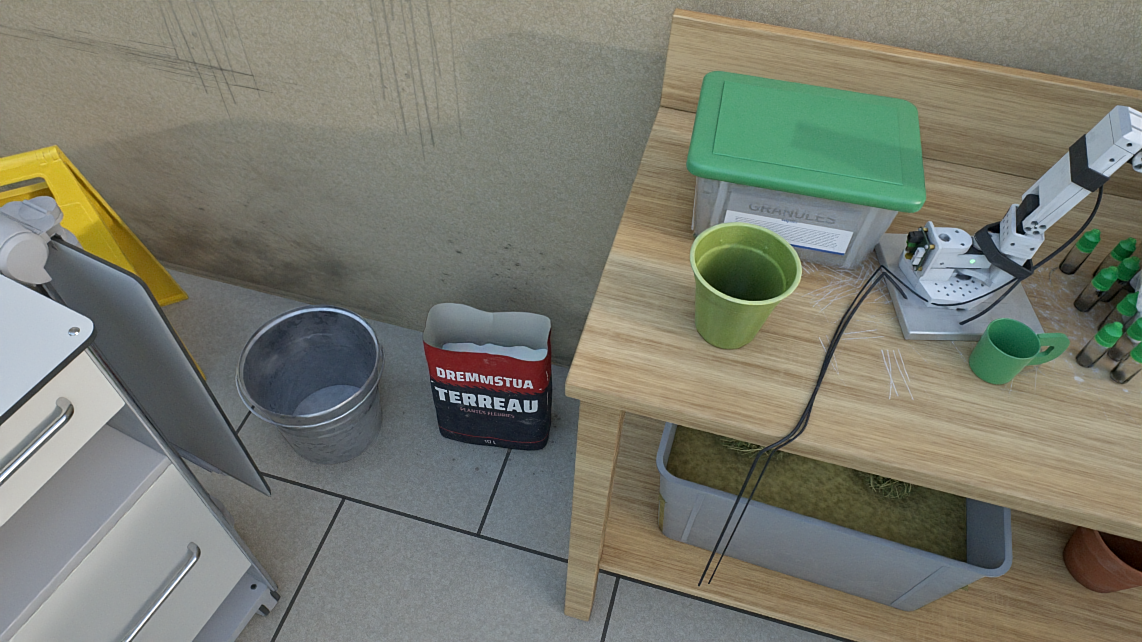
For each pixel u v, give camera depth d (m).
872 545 1.118
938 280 0.917
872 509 1.229
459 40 1.243
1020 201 1.056
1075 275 0.972
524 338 1.587
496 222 1.545
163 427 1.344
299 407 1.773
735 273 0.893
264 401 1.612
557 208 1.469
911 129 0.914
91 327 0.817
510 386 1.523
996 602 1.303
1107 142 0.736
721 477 1.259
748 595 1.298
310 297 1.942
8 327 0.814
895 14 1.024
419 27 1.245
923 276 0.899
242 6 1.309
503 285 1.692
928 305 0.910
